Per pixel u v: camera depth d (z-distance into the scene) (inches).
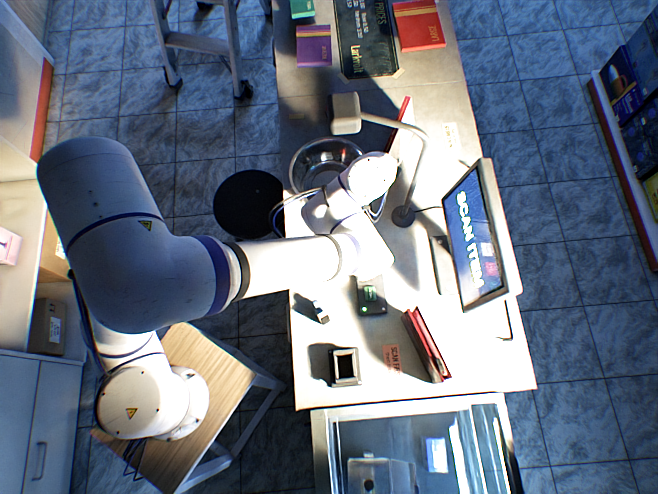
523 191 93.82
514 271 37.67
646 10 108.81
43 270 78.45
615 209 91.94
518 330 48.59
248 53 107.83
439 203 53.86
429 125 57.56
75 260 22.96
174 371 49.20
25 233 72.47
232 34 89.96
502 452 44.23
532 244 89.87
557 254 89.04
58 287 85.34
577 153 96.48
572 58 104.81
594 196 93.02
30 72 98.83
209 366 51.94
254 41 109.00
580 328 84.12
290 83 60.32
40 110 100.77
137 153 99.27
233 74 96.49
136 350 41.11
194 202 94.91
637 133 88.55
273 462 77.78
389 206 53.89
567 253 89.06
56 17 112.87
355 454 59.95
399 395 46.65
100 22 112.05
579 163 95.66
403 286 50.54
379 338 48.66
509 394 80.53
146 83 105.57
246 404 81.06
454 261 46.15
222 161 98.08
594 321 84.49
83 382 83.12
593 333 83.76
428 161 55.81
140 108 103.25
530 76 103.47
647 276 87.13
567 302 85.80
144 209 24.49
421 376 47.23
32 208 73.94
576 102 100.77
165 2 113.78
